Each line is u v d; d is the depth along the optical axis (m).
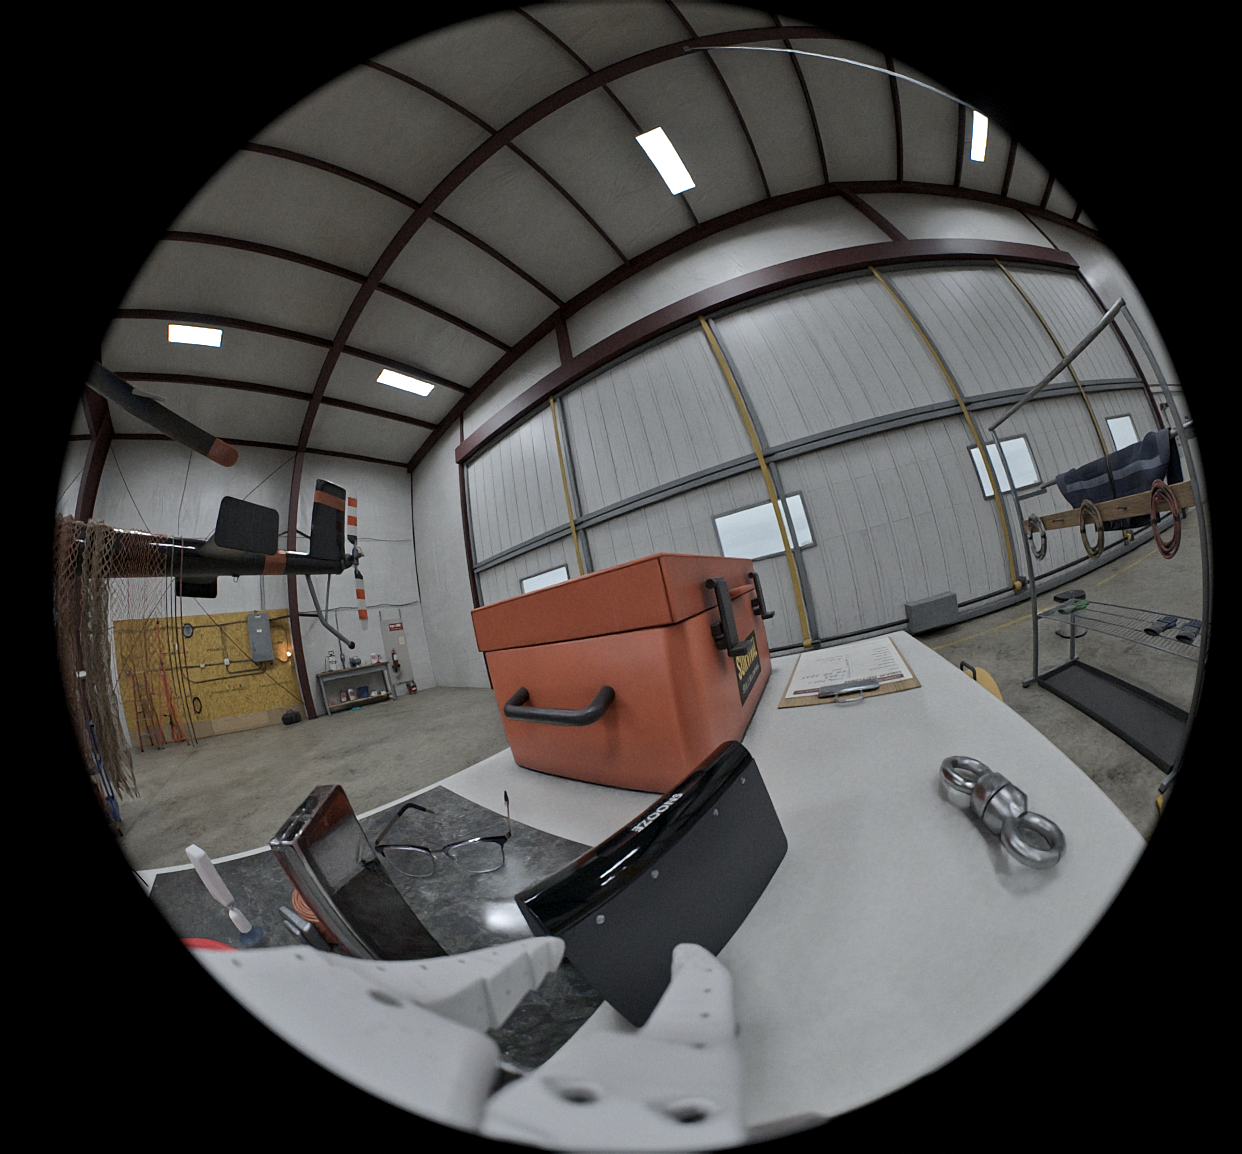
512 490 5.755
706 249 3.681
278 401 3.438
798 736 0.350
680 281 3.976
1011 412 0.787
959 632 2.278
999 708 0.184
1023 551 1.993
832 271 2.704
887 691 0.360
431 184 1.589
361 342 3.671
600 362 4.563
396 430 6.446
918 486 2.740
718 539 3.966
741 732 0.384
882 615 3.030
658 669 0.298
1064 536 1.562
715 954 0.095
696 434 4.053
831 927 0.088
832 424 3.198
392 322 3.664
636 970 0.074
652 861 0.117
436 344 4.681
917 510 2.771
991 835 0.075
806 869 0.146
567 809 0.303
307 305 2.227
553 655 0.367
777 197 2.723
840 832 0.168
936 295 2.065
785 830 0.196
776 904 0.124
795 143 1.461
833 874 0.130
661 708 0.298
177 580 0.785
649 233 3.627
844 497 3.211
